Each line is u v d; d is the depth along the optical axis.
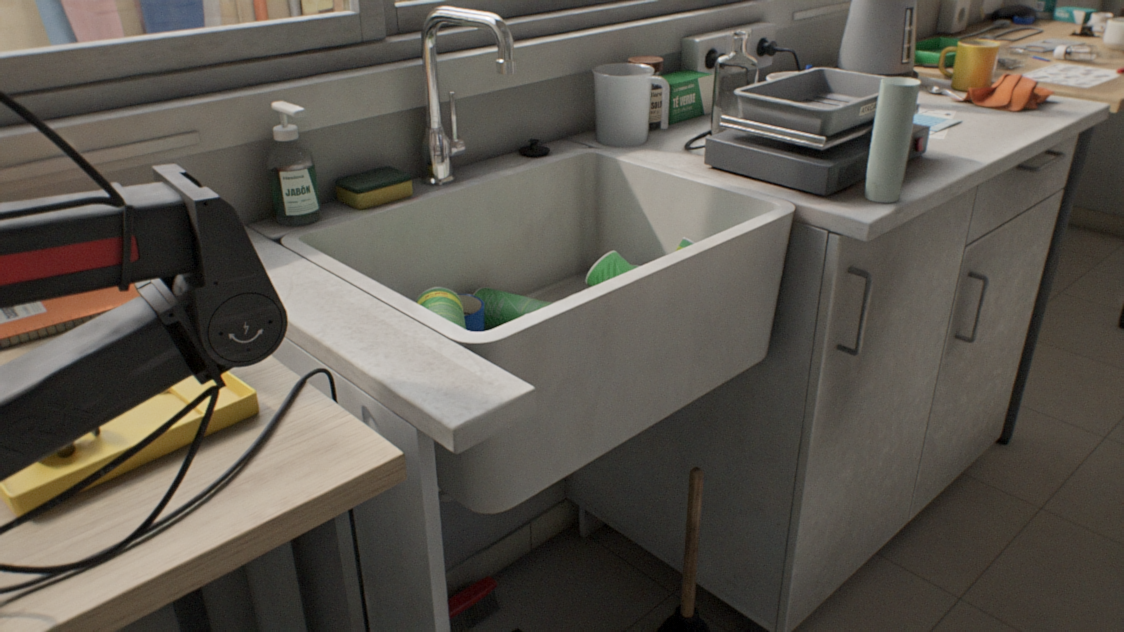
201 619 1.269
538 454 1.039
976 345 1.796
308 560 0.781
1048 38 2.369
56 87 1.076
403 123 1.351
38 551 0.642
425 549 0.894
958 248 1.560
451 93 1.343
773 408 1.428
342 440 0.759
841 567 1.673
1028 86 1.720
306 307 0.989
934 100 1.793
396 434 0.859
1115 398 2.427
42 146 1.026
